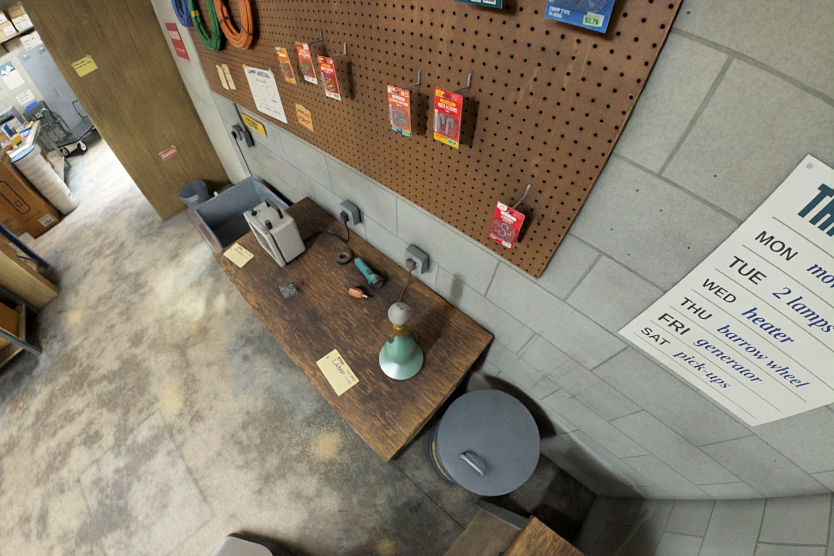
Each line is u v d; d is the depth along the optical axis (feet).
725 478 1.956
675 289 1.571
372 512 4.299
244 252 4.326
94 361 5.691
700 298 1.469
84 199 9.869
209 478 4.467
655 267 1.617
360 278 4.039
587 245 1.911
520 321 2.984
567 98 1.381
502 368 3.896
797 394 1.185
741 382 1.476
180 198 8.260
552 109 1.475
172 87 6.868
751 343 1.324
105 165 11.524
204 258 7.777
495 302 3.103
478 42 1.510
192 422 5.083
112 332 6.217
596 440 3.262
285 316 3.664
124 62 5.605
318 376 3.192
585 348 2.503
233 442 4.919
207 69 4.832
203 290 7.100
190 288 7.132
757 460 1.607
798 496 1.377
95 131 14.461
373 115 2.537
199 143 8.389
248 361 5.971
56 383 5.223
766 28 0.671
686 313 1.588
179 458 4.625
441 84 1.868
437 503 4.390
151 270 7.497
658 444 2.446
